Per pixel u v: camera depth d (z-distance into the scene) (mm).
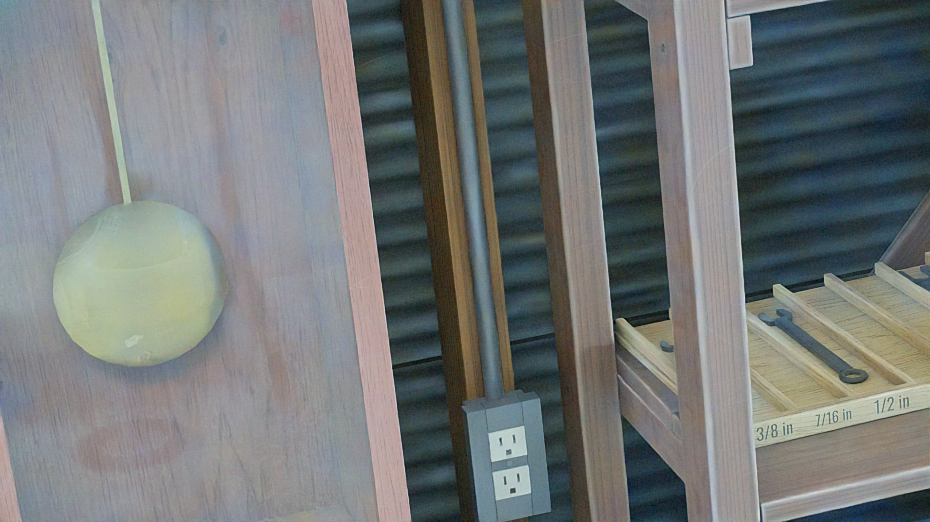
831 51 2238
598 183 2021
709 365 1720
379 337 1814
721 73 1652
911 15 2248
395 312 2202
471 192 2060
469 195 2061
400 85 2136
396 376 2223
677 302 1748
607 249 2240
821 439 1868
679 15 1630
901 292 2129
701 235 1686
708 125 1661
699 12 1633
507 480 2131
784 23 2218
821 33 2229
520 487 2137
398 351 2215
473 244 2077
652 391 1996
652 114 2209
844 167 2284
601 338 2067
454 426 2226
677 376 1783
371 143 2140
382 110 2134
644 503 2335
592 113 2000
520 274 2220
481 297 2094
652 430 2010
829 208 2290
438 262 2152
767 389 1925
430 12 2022
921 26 2260
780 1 1649
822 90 2246
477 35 2142
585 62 1984
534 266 2223
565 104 1990
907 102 2276
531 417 2120
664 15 1652
